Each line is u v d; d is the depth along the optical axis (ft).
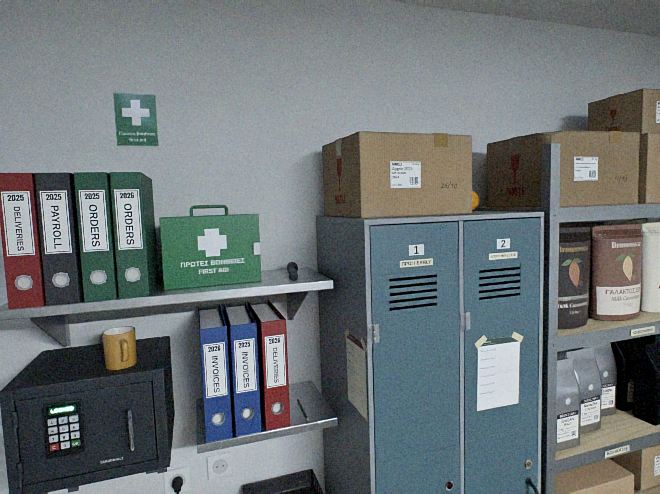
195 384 4.637
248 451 4.879
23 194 3.216
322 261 4.755
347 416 4.222
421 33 5.177
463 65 5.392
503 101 5.621
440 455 3.927
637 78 6.335
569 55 5.907
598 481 4.794
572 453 4.473
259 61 4.600
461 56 5.374
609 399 5.175
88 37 4.083
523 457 4.243
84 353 4.018
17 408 3.265
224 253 3.938
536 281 4.131
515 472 4.225
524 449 4.239
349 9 4.872
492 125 5.594
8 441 3.257
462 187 4.203
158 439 3.603
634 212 4.453
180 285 3.823
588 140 4.391
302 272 4.542
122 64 4.190
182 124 4.403
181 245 3.802
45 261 3.295
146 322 4.434
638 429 4.889
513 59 5.622
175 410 4.591
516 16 5.564
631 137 4.574
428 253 3.731
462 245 3.835
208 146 4.499
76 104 4.092
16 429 3.275
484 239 3.905
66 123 4.078
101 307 3.421
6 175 3.174
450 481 3.977
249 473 4.902
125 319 4.368
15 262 3.233
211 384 3.762
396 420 3.753
